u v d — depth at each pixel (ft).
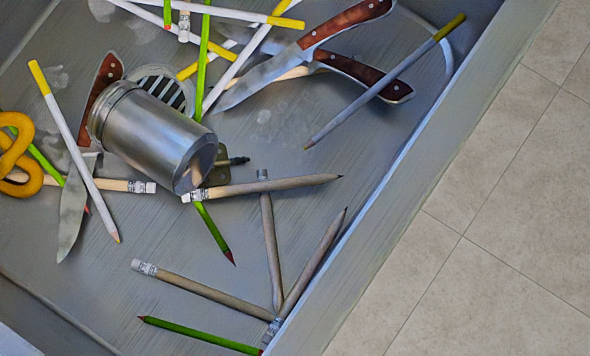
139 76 2.845
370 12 2.654
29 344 1.814
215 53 2.827
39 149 2.811
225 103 2.779
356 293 1.801
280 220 2.718
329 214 2.714
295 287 2.607
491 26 1.918
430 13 2.786
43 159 2.724
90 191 2.701
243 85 2.773
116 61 2.799
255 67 2.774
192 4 2.786
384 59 2.819
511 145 4.900
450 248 4.787
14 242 2.746
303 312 1.797
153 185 2.727
